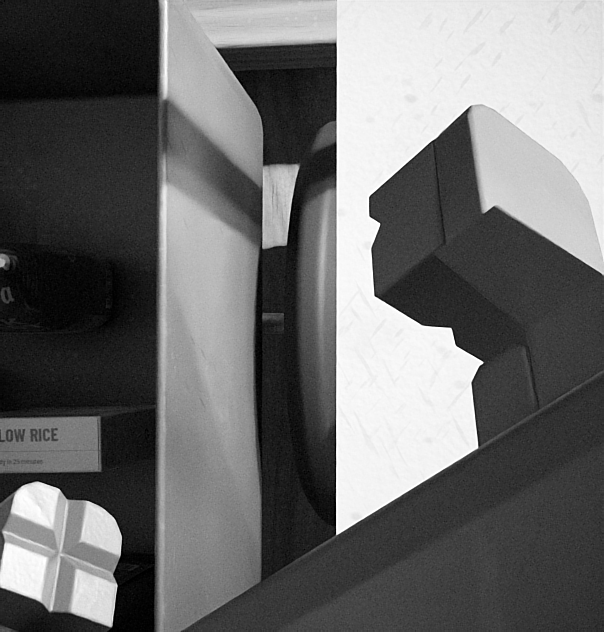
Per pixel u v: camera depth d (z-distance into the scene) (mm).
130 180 930
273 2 1066
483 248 100
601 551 64
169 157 625
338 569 82
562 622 64
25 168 946
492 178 108
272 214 1194
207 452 715
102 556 165
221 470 756
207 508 715
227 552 775
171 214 629
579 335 84
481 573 70
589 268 87
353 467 285
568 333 85
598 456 67
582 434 69
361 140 287
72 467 758
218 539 746
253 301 871
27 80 898
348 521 285
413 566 75
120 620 752
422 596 73
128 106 932
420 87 285
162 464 616
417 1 286
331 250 851
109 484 925
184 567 656
